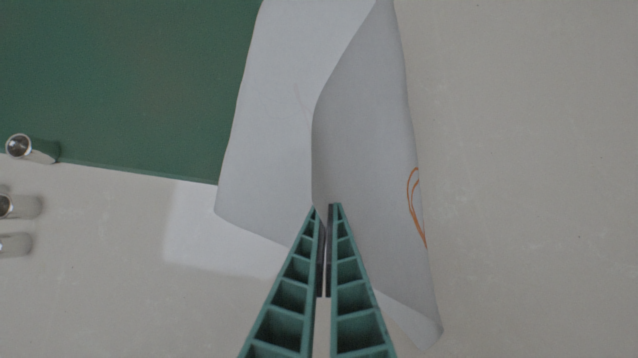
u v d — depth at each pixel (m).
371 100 0.149
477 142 0.253
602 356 0.230
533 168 0.249
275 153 0.212
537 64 0.260
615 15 0.263
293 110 0.208
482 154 0.252
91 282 0.249
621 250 0.239
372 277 0.152
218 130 0.258
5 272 0.253
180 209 0.255
